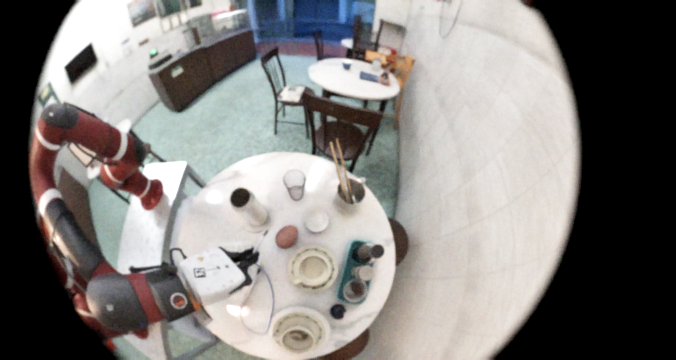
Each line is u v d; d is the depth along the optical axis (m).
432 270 0.445
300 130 1.804
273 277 0.369
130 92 1.849
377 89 0.985
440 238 0.504
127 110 1.913
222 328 0.245
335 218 0.481
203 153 1.625
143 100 2.234
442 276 0.366
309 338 0.230
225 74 2.895
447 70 0.724
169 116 2.182
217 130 1.855
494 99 0.313
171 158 1.588
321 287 0.338
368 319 0.274
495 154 0.307
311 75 1.099
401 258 0.606
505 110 0.254
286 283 0.359
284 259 0.404
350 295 0.321
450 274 0.330
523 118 0.165
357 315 0.287
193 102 2.376
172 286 0.115
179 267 0.173
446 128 0.718
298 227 0.465
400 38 2.200
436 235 0.544
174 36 2.254
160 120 2.141
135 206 0.560
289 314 0.281
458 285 0.260
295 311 0.293
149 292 0.091
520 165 0.177
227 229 0.454
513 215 0.166
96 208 0.975
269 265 0.391
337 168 0.421
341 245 0.426
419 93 1.264
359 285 0.335
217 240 0.428
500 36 0.181
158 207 0.578
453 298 0.241
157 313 0.079
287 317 0.277
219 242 0.425
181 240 0.411
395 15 1.894
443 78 0.787
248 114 2.026
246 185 0.557
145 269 0.129
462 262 0.305
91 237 0.586
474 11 0.284
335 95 1.096
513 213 0.168
